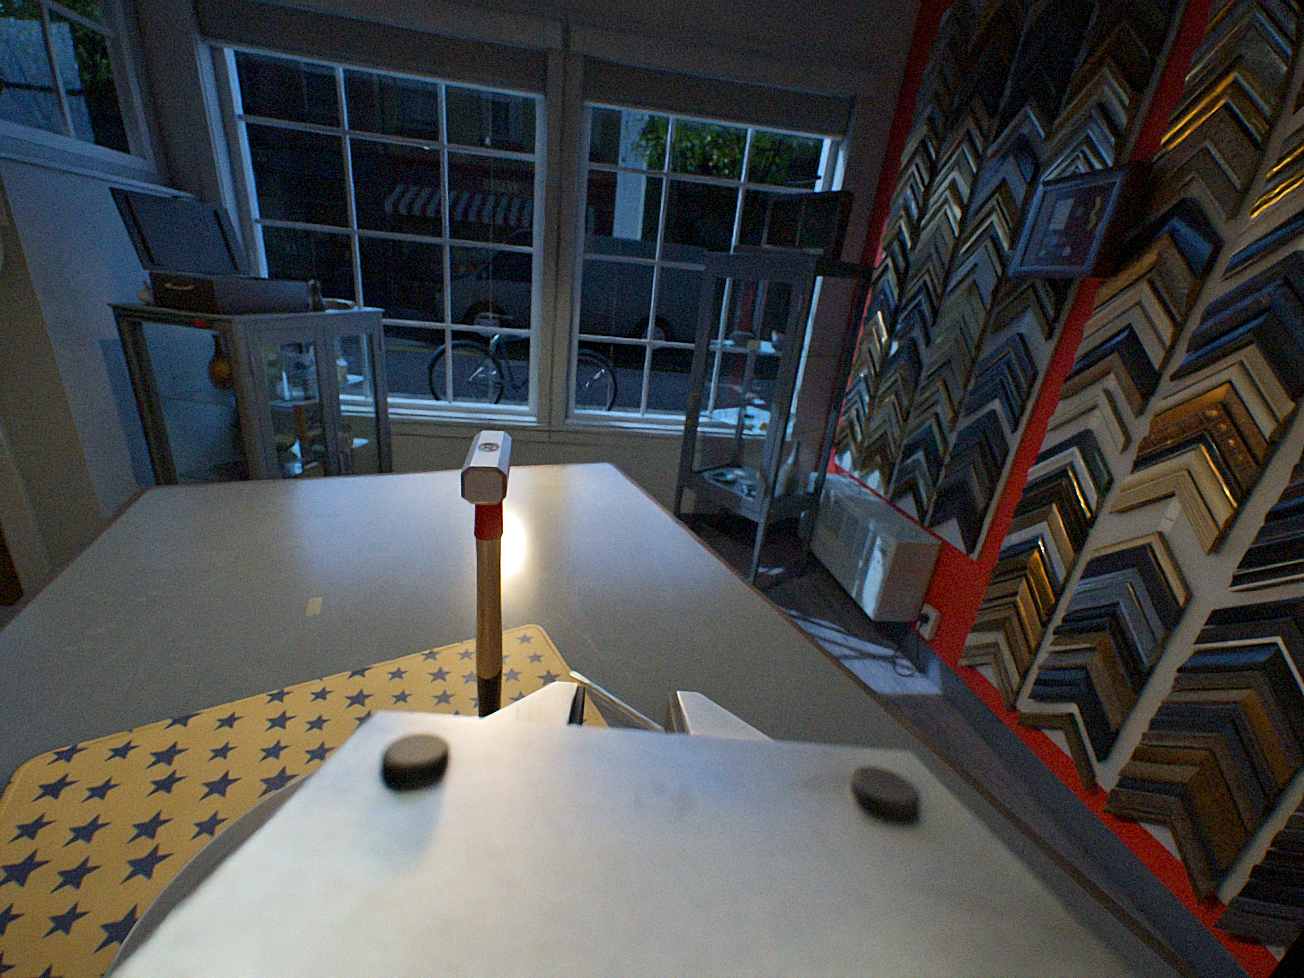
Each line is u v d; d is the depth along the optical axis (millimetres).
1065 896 479
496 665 481
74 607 720
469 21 2113
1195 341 1224
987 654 1770
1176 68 1329
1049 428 1567
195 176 2249
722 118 2404
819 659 757
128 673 620
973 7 1998
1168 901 1254
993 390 1776
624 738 57
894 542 1994
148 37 2082
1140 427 1346
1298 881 1009
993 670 1723
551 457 2860
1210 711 1169
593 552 994
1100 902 478
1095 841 1420
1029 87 1703
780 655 757
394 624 743
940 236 2061
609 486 1319
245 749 537
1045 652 1567
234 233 1946
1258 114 1143
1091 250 1389
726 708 651
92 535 891
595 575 917
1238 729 1124
